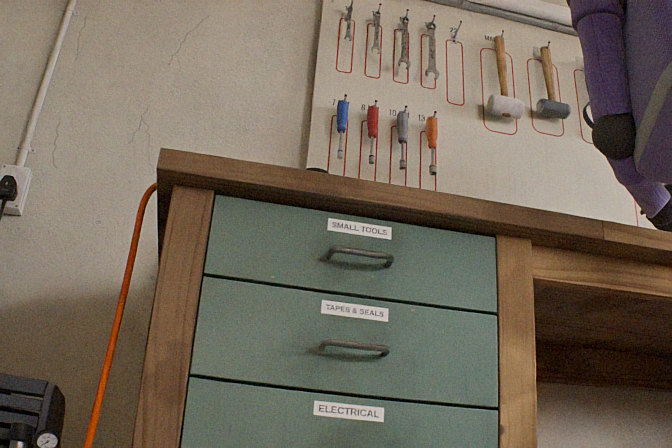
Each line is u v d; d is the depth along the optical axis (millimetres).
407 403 1149
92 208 1815
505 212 1290
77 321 1689
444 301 1237
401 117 2034
